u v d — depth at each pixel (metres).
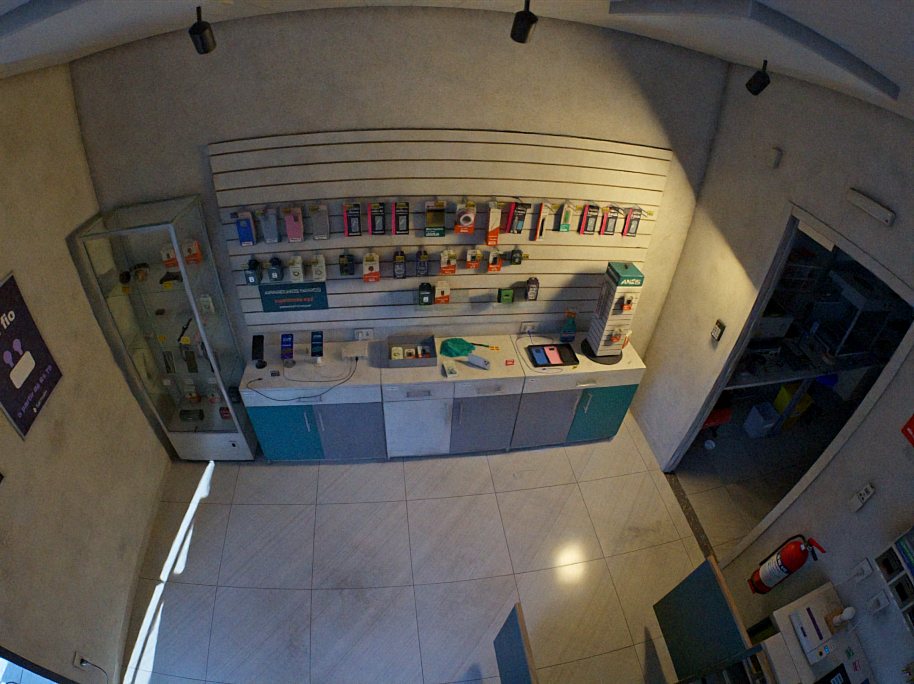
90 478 1.821
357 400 2.585
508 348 2.835
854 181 1.277
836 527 1.407
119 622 1.752
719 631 1.483
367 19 1.665
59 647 1.206
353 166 2.107
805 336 3.120
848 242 1.364
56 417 1.603
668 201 2.440
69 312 1.753
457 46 1.798
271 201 2.154
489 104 2.001
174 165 1.939
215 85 1.732
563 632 2.086
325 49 1.727
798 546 1.537
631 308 2.542
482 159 2.168
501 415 2.830
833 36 0.501
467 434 2.908
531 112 2.045
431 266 2.538
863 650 1.049
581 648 2.004
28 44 0.514
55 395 1.612
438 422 2.795
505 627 1.696
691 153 2.243
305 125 1.949
